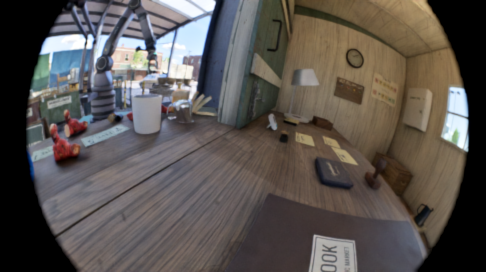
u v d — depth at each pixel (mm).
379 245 65
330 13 1062
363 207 166
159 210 126
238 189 202
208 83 992
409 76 778
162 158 228
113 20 3039
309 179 253
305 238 103
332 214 135
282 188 219
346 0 678
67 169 79
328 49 1258
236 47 425
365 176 267
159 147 261
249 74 415
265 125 599
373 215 141
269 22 444
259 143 395
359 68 1171
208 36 848
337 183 229
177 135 341
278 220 127
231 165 263
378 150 1287
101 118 413
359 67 1148
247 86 429
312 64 1385
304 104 1546
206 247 100
